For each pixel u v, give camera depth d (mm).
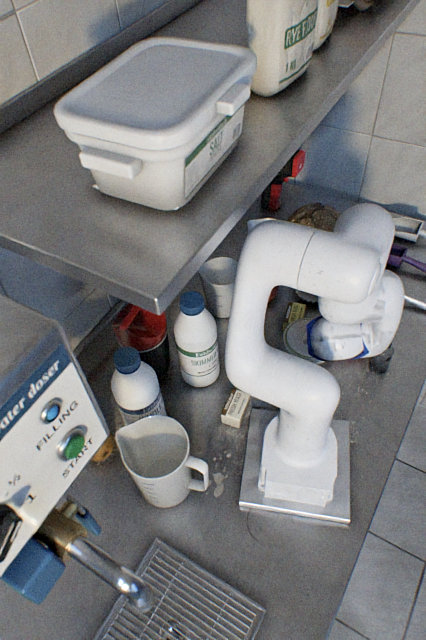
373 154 1334
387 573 1585
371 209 628
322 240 586
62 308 946
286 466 820
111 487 917
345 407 985
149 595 502
